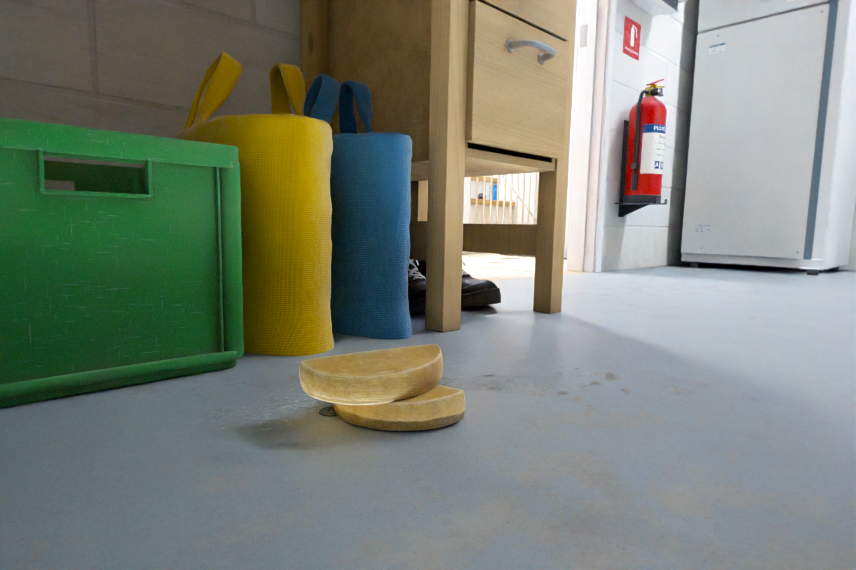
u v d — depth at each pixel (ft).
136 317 1.850
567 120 3.555
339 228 2.785
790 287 5.773
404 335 2.733
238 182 2.039
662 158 7.165
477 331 2.971
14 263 1.601
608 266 7.540
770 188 7.718
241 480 1.198
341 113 3.249
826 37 7.125
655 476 1.259
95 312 1.762
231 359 2.082
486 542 0.981
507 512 1.086
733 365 2.328
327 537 0.987
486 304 3.665
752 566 0.927
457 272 2.945
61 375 1.710
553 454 1.371
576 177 7.334
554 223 3.570
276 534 0.993
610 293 4.885
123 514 1.050
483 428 1.538
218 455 1.324
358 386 1.446
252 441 1.413
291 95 2.780
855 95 7.712
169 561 0.908
